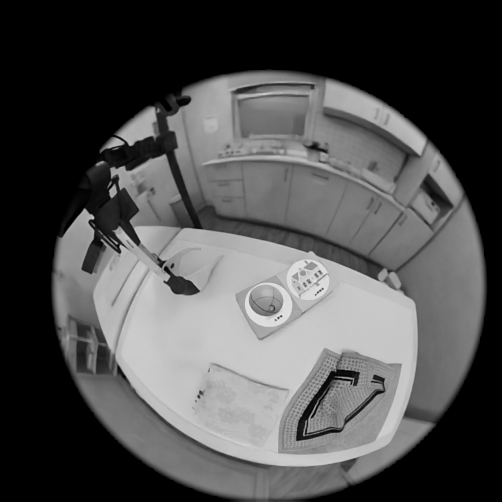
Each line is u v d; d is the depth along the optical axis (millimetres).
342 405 157
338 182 690
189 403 156
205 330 242
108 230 58
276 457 92
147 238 402
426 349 382
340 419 124
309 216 1124
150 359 188
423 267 631
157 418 373
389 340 226
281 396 176
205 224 1524
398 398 126
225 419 147
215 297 279
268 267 320
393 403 124
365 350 222
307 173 727
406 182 373
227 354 223
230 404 167
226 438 120
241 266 320
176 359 203
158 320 240
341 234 1148
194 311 260
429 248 522
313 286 264
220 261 326
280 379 203
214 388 182
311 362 218
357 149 485
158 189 817
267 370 211
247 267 319
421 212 414
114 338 184
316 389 184
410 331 228
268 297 261
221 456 296
